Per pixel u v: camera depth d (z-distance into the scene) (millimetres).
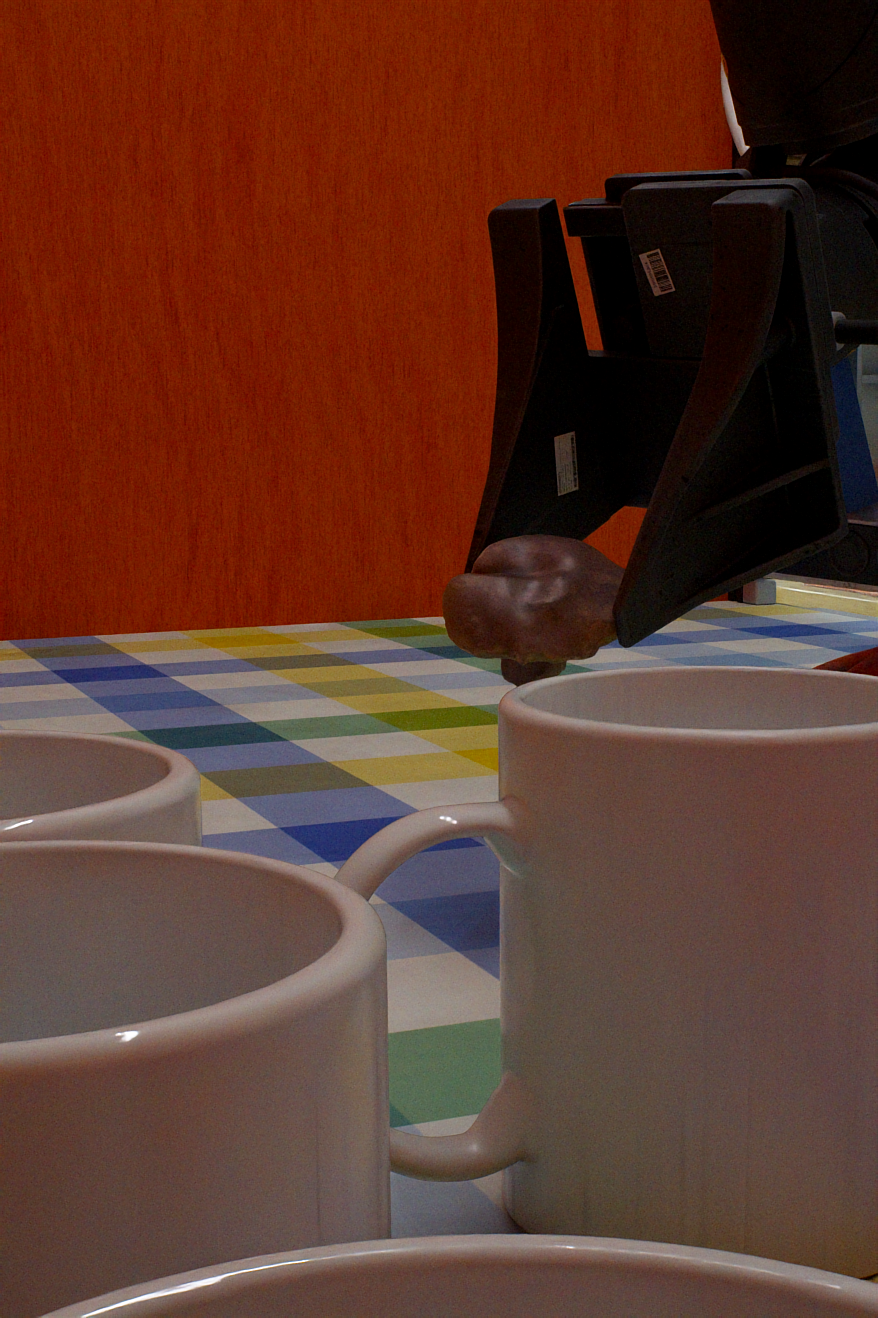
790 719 374
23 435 1210
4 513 1212
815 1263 314
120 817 252
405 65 1275
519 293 554
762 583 1384
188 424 1249
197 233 1236
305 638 1216
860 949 310
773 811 303
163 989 229
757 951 306
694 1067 310
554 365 556
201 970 226
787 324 511
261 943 220
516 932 333
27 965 231
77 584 1235
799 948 306
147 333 1232
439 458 1319
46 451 1217
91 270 1214
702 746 302
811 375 515
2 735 310
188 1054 161
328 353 1280
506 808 327
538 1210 332
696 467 504
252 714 916
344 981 178
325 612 1301
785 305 510
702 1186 312
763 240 494
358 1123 181
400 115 1278
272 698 966
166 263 1231
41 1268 157
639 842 308
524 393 549
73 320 1213
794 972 307
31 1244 156
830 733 304
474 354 1319
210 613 1271
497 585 509
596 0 1322
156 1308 112
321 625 1287
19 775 311
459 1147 332
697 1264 116
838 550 608
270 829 665
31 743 309
